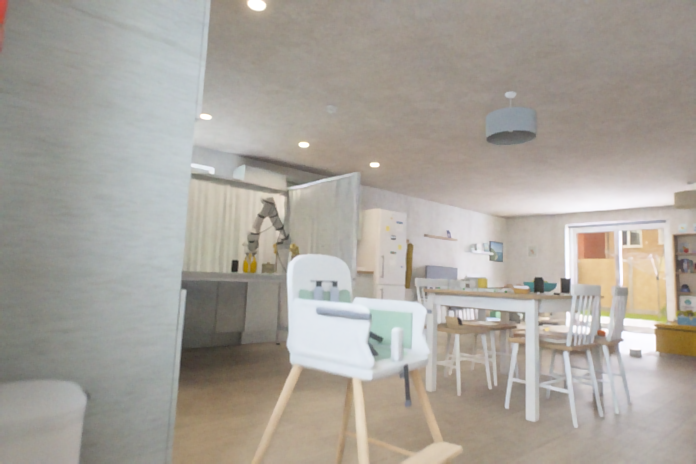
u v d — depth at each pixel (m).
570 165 5.358
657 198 7.087
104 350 1.279
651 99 3.402
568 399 3.062
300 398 2.813
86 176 1.275
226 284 4.696
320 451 1.978
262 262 4.903
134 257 1.349
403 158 5.354
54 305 1.204
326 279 1.571
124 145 1.349
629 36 2.564
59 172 1.230
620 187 6.420
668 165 5.184
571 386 2.506
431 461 1.241
